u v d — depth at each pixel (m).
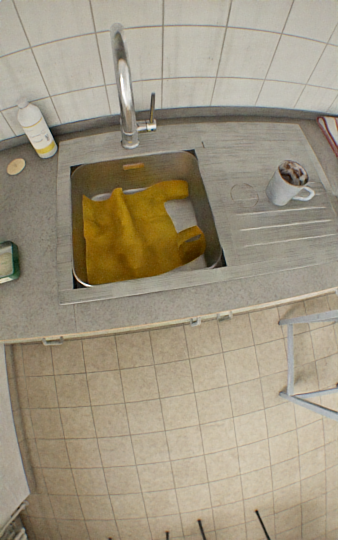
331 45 0.417
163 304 0.526
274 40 0.429
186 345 1.370
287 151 0.644
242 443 1.205
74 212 0.614
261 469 1.151
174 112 0.653
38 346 1.363
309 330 1.381
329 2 0.306
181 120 0.672
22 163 0.626
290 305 1.426
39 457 1.172
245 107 0.651
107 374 1.325
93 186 0.729
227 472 1.155
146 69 0.507
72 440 1.212
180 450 1.202
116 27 0.263
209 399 1.285
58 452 1.187
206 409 1.269
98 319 0.517
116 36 0.260
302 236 0.568
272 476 1.133
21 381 1.302
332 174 0.628
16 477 0.986
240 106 0.651
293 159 0.635
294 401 1.096
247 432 1.223
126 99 0.310
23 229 0.576
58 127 0.631
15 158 0.641
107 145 0.640
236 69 0.522
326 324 1.388
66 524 1.039
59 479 1.135
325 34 0.389
